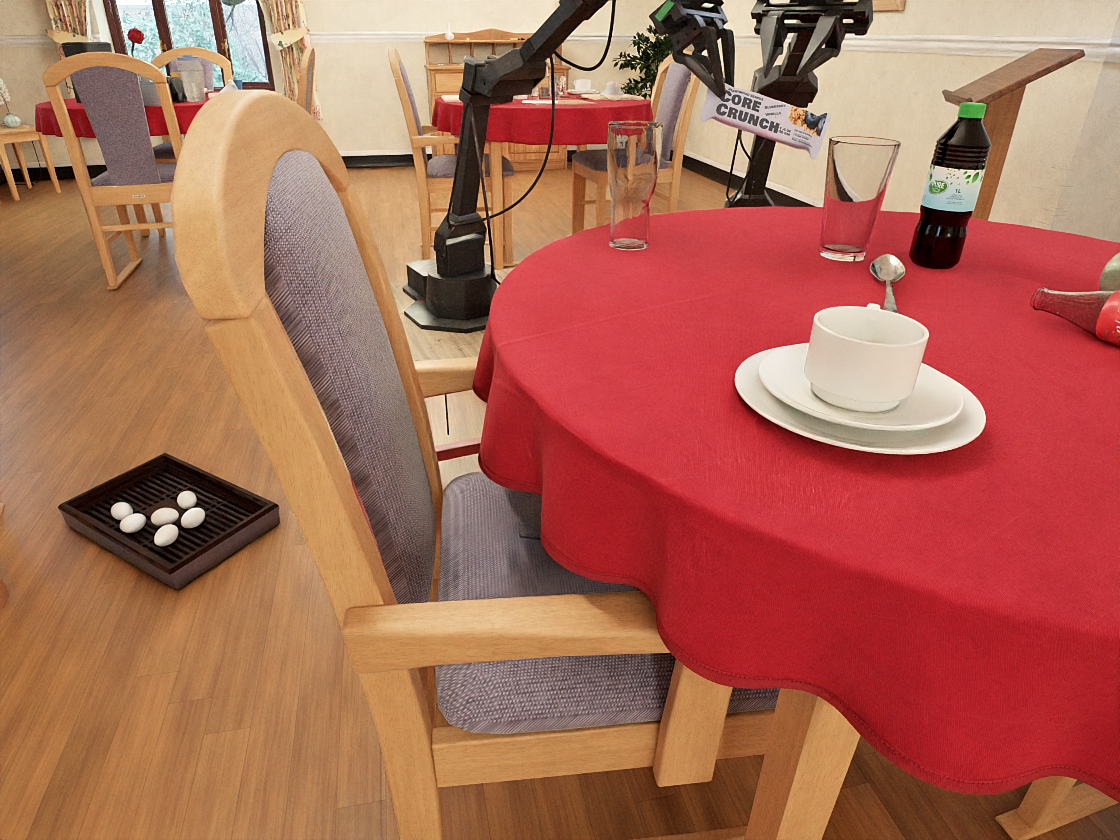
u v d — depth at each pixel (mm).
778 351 602
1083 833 1001
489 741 660
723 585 445
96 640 1318
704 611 457
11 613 1375
